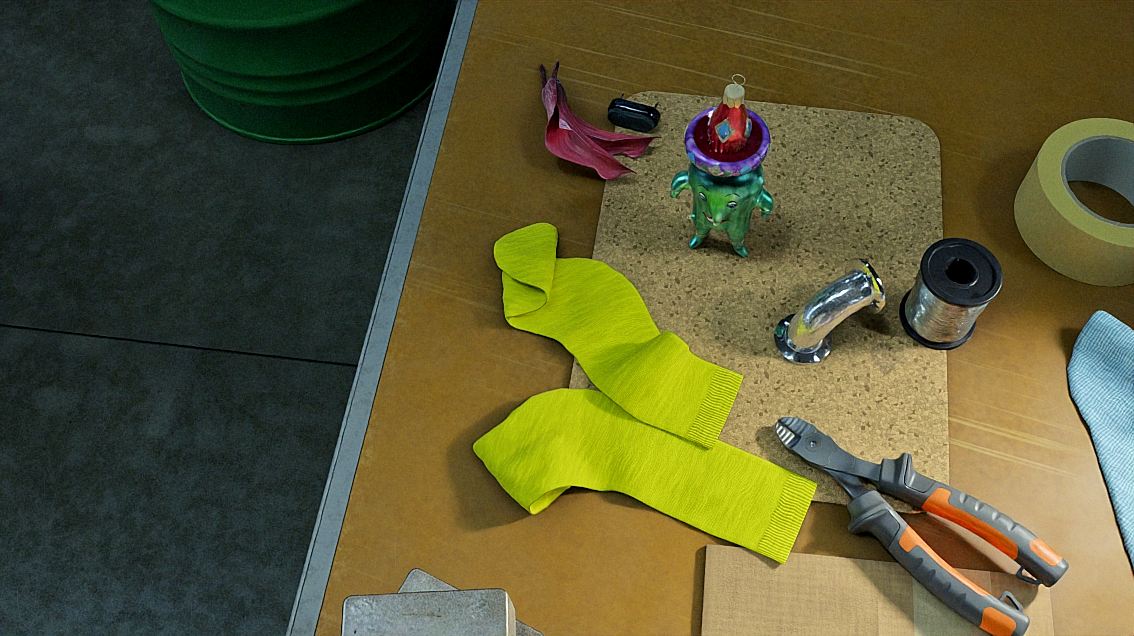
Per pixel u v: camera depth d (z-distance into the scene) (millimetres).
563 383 700
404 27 1877
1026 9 865
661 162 789
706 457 664
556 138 778
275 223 1903
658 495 653
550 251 737
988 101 814
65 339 1791
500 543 645
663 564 635
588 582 631
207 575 1570
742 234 712
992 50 842
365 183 1943
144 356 1769
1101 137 729
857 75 832
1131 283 725
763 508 647
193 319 1803
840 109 814
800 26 862
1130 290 722
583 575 633
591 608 622
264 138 1991
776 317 717
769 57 845
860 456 663
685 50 852
